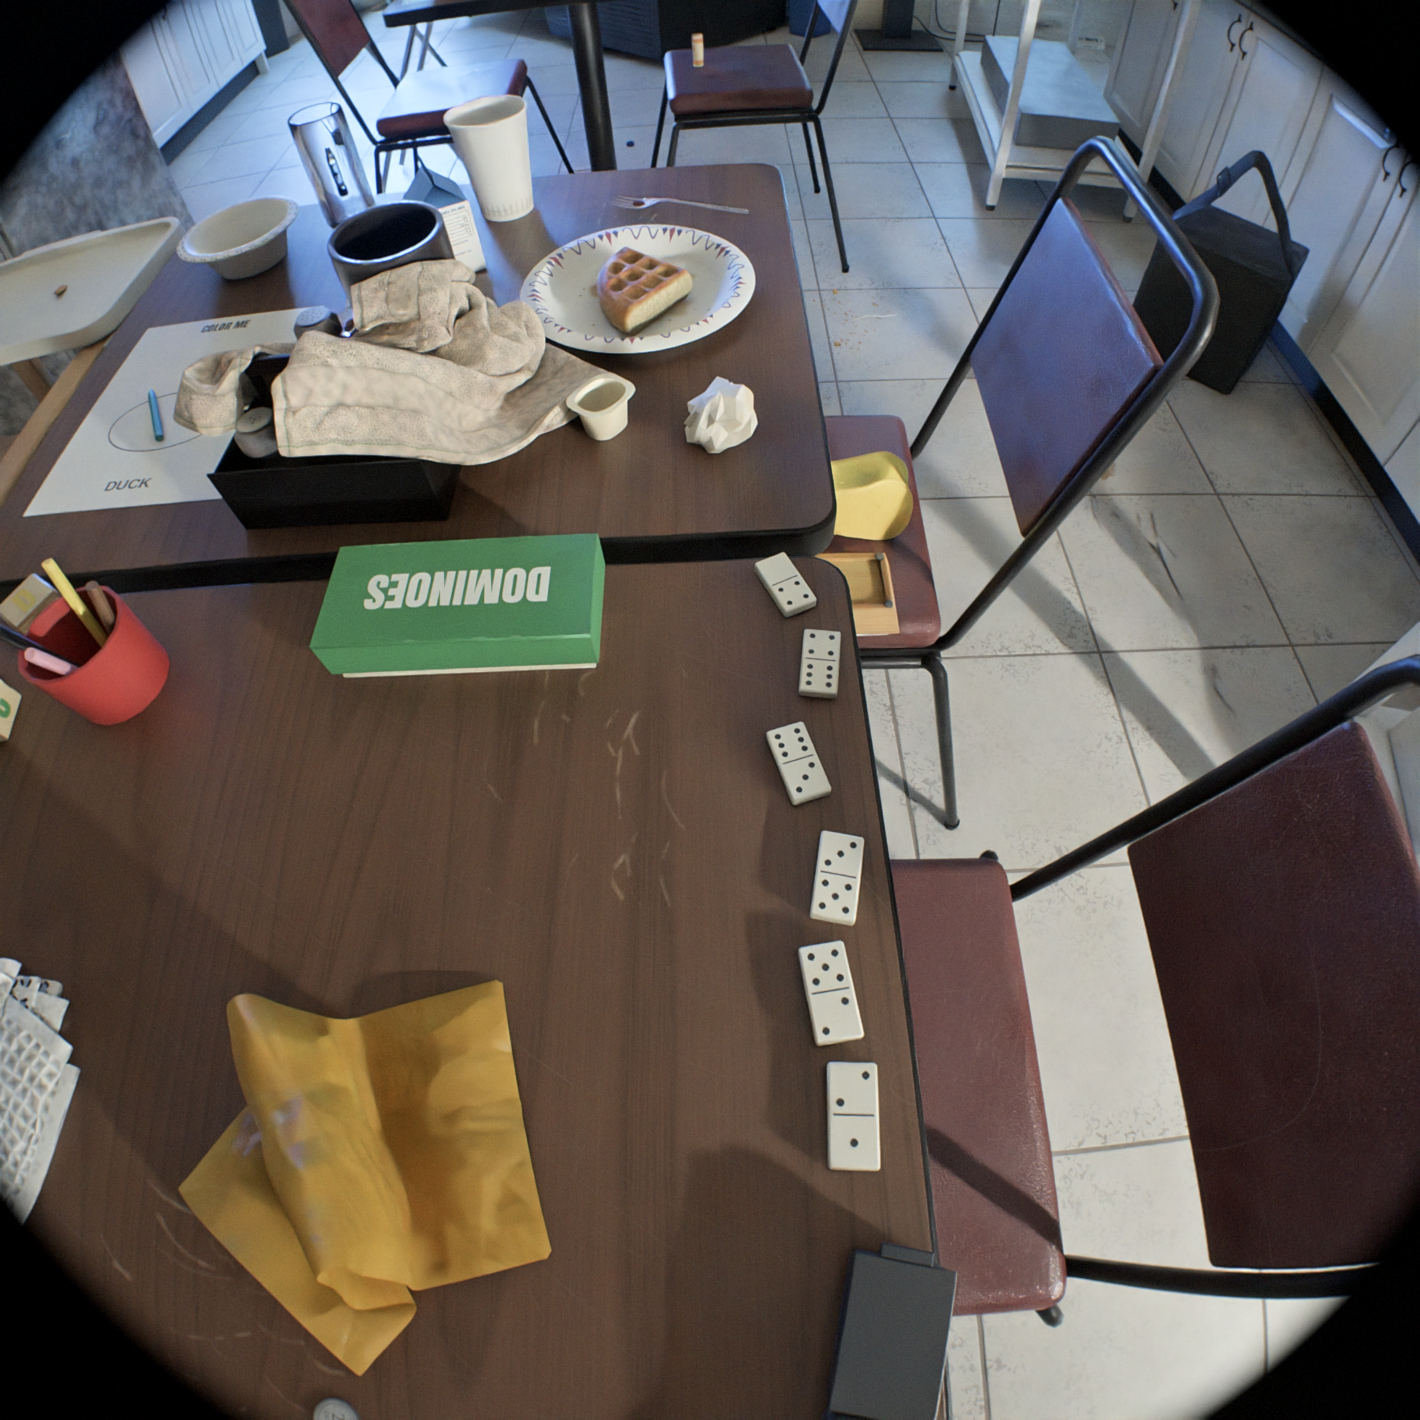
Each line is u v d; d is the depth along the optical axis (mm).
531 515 568
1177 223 1565
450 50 3291
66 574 563
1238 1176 436
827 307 1953
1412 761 1022
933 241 2124
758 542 558
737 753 458
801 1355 303
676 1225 333
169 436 644
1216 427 1680
